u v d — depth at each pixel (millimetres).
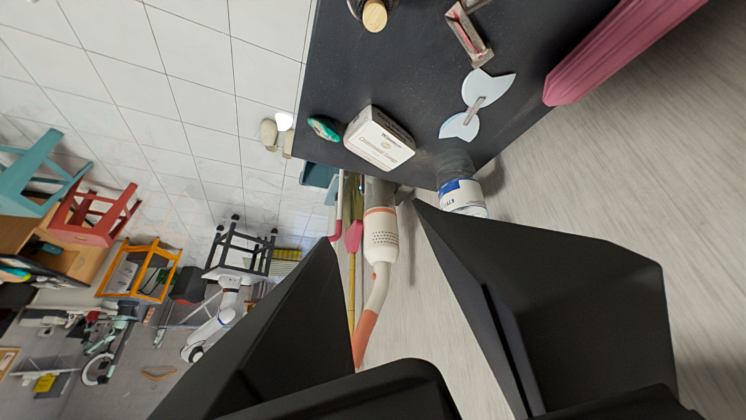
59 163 1682
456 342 443
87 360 3323
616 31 219
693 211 214
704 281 202
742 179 193
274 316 63
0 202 1292
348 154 398
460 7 228
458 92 306
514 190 386
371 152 348
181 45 1058
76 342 3074
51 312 2361
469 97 308
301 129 351
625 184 260
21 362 2401
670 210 226
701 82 223
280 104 1319
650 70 258
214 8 948
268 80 1202
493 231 56
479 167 433
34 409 2650
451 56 268
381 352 703
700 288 203
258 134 1497
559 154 331
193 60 1113
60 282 2252
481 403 373
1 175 1256
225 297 2166
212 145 1567
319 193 2066
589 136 300
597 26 237
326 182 1679
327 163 416
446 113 333
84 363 3291
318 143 376
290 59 1118
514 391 54
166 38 1034
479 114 335
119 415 3204
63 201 1640
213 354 58
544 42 258
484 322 54
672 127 235
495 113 334
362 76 285
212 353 58
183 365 3664
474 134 361
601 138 288
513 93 309
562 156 326
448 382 444
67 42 1039
